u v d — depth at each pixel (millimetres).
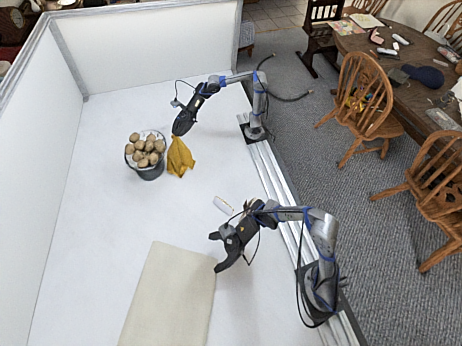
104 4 3783
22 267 841
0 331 721
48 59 1174
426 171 1492
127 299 904
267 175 1258
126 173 1230
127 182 1198
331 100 2657
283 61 3131
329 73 2997
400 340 1380
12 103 873
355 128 1885
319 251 753
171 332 842
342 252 1641
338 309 897
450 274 1607
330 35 2836
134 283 934
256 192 1192
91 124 1437
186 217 1097
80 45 1366
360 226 1759
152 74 1663
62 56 1337
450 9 2519
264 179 1223
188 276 940
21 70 898
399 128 1911
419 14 2902
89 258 983
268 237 1057
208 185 1205
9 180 816
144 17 1379
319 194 1902
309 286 921
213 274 942
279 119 2427
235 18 1582
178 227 1067
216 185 1207
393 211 1850
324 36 2813
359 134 1849
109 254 993
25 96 952
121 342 818
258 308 902
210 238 925
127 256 989
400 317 1446
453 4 2579
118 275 949
